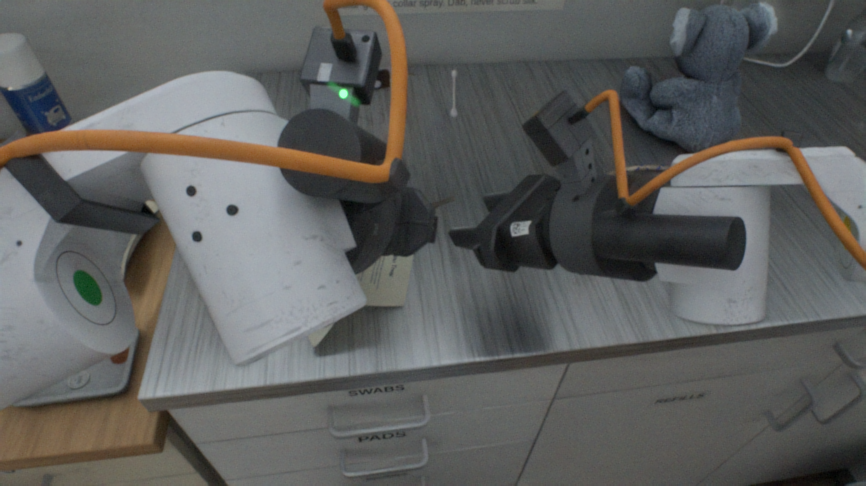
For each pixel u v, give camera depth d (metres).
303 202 0.225
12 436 0.556
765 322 0.574
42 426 0.565
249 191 0.210
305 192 0.203
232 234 0.207
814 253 0.649
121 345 0.237
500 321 0.562
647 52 0.987
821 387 0.798
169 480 0.687
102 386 0.595
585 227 0.414
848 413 0.919
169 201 0.213
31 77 0.721
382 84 0.863
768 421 0.832
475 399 0.640
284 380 0.506
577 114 0.392
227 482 0.720
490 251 0.479
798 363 0.713
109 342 0.229
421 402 0.624
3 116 0.888
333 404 0.594
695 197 0.357
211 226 0.207
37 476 0.622
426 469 0.797
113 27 0.810
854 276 0.330
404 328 0.552
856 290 0.610
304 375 0.511
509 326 0.558
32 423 0.567
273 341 0.207
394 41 0.219
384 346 0.536
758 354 0.670
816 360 0.715
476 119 0.819
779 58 1.002
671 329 0.563
